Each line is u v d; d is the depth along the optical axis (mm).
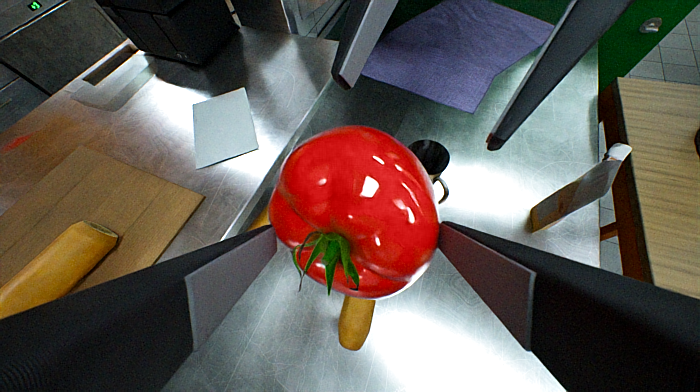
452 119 571
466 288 400
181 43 482
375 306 401
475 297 393
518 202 460
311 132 595
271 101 451
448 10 782
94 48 1557
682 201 399
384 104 616
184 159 404
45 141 459
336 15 667
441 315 385
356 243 97
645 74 1748
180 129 439
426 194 95
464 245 81
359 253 98
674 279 350
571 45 65
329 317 400
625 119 484
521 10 744
